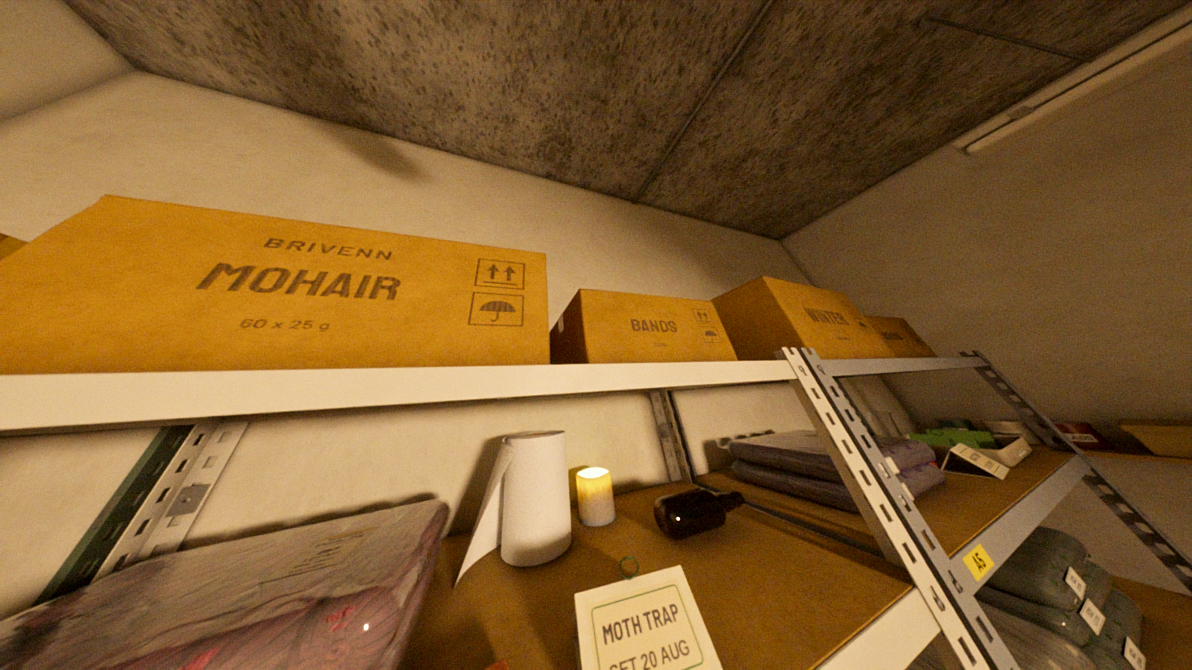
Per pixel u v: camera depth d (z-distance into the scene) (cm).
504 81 84.3
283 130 82.1
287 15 67.2
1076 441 80.5
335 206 74.0
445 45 74.9
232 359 20.7
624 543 39.3
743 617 25.1
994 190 106.7
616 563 34.7
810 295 64.9
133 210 24.2
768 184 135.9
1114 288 84.3
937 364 62.1
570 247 101.3
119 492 36.4
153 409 15.3
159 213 24.7
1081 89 53.0
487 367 23.6
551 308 81.8
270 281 24.7
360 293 26.8
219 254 24.5
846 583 28.4
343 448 47.4
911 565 28.1
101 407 14.7
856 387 120.1
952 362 66.3
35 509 33.8
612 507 47.9
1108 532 82.6
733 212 155.6
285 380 18.1
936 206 120.9
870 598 26.2
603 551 37.7
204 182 64.5
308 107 87.3
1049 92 56.0
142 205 24.6
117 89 69.6
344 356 23.3
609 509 47.1
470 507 49.2
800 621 24.3
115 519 33.9
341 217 72.7
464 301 30.2
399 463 49.0
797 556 33.4
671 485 62.3
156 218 24.4
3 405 13.6
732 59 81.3
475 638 25.1
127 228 23.2
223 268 23.9
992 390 103.7
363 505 44.4
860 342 61.4
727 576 30.8
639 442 68.2
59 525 33.8
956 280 114.0
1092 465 61.8
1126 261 83.0
